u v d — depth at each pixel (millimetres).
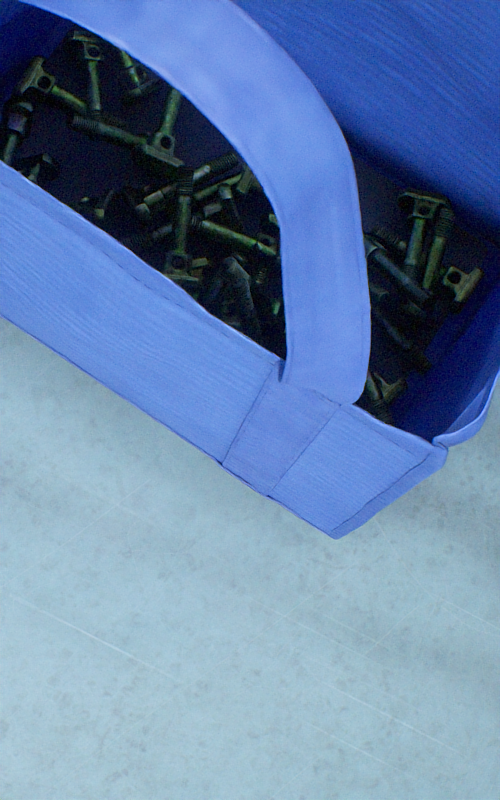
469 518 1016
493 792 997
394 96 954
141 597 1011
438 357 1016
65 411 1024
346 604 1011
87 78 1017
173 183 1010
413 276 992
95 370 941
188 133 1034
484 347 836
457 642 1008
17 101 1004
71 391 1026
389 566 1013
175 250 990
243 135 504
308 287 589
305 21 940
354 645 1008
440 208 1012
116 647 1008
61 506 1018
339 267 587
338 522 956
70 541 1015
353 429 740
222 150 1032
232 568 1013
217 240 1004
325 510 947
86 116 1026
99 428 1023
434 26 840
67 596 1012
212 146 1033
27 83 1020
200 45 495
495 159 929
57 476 1020
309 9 922
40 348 1029
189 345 762
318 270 583
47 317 874
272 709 1003
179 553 1014
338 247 575
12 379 1027
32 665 1007
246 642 1008
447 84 896
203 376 798
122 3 495
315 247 566
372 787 998
